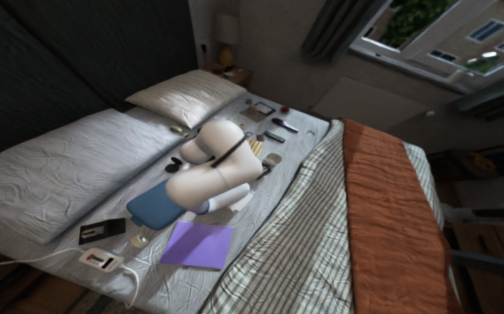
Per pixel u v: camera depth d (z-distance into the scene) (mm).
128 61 693
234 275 454
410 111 1449
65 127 564
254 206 647
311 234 570
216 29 1051
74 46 523
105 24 556
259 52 1518
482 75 1151
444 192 1729
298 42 1323
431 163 2003
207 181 204
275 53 1473
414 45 1144
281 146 884
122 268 455
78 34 514
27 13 413
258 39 1413
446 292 537
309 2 1080
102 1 517
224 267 508
